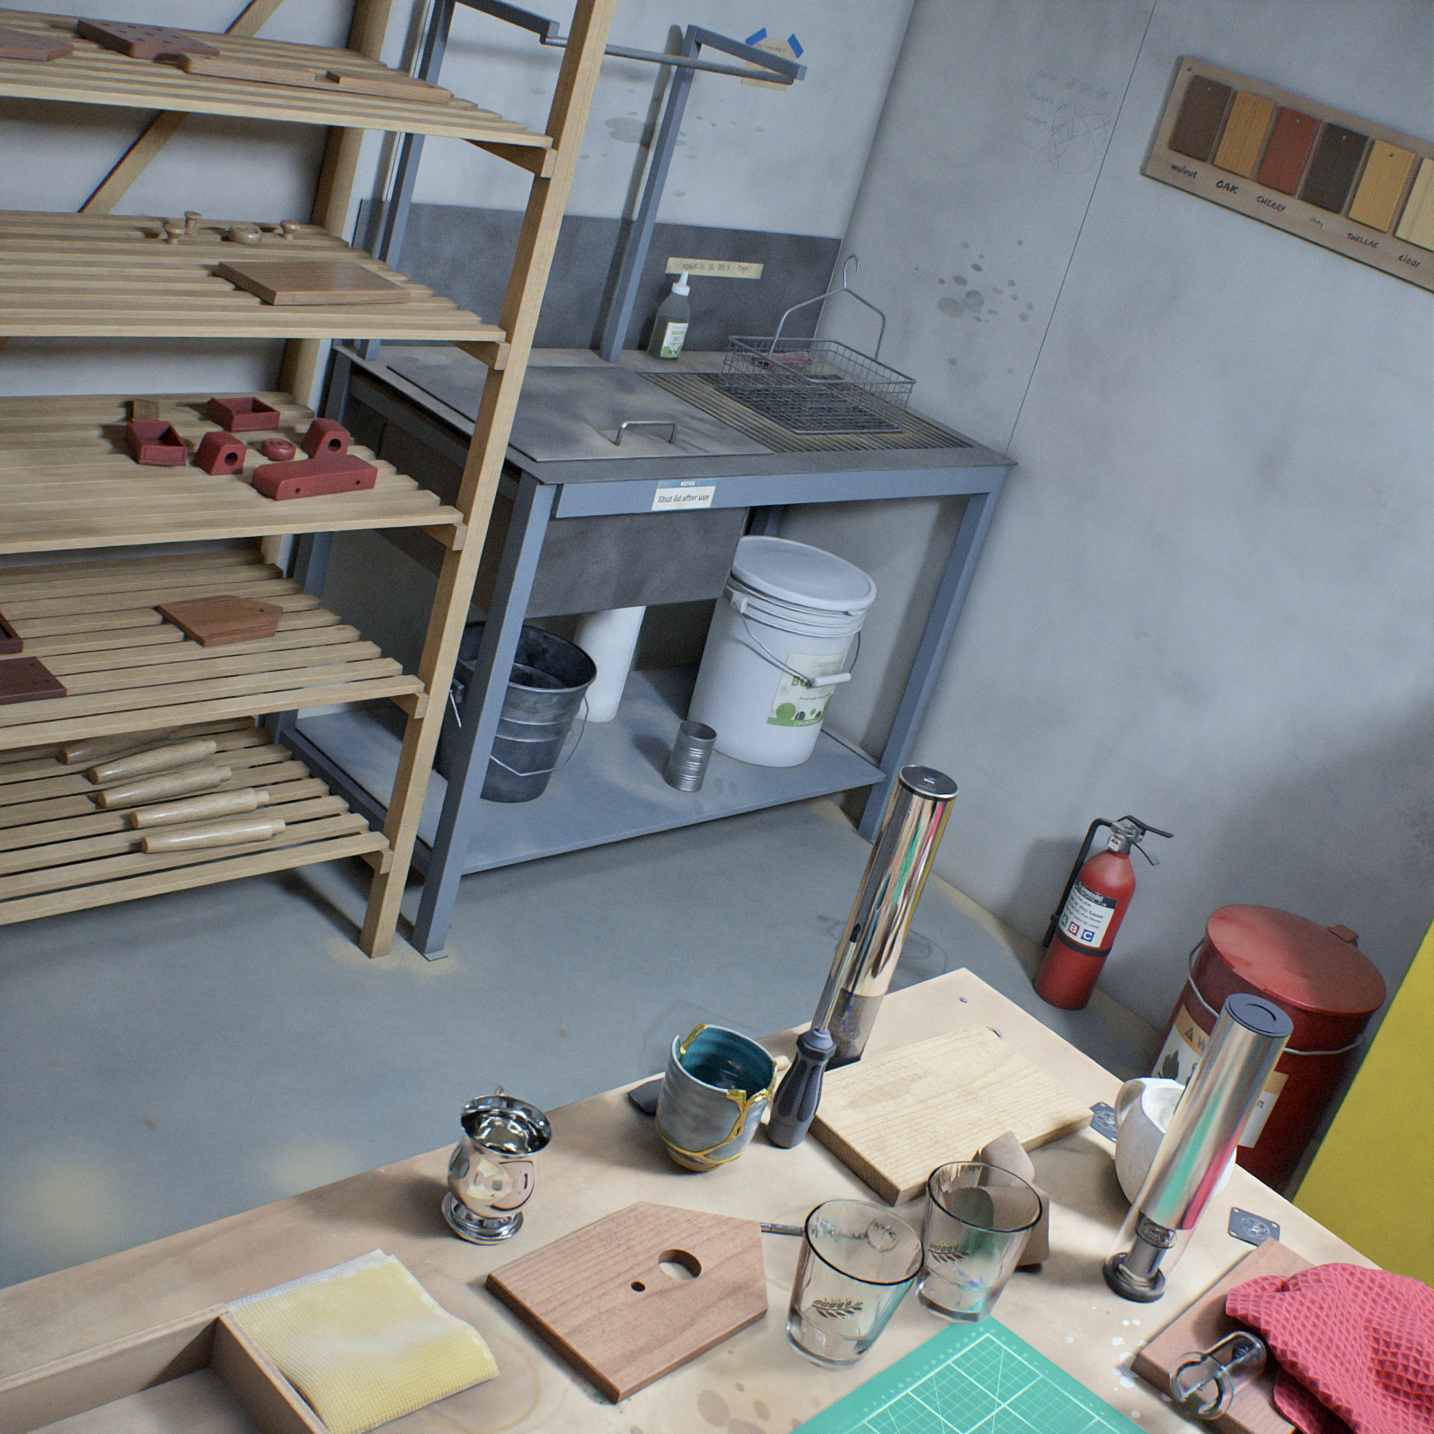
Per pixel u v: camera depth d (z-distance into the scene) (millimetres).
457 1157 1300
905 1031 1710
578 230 3395
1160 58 3352
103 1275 1179
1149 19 3357
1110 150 3447
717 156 3550
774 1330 1310
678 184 3516
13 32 2238
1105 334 3502
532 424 3026
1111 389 3507
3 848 2717
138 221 2723
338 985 3014
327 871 3306
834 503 4000
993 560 3736
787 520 4095
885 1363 1309
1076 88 3480
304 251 2811
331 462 2757
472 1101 1315
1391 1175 2758
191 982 2910
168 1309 1170
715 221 3628
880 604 3945
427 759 2976
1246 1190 1620
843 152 3779
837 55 3637
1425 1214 2725
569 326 3491
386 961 3111
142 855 2787
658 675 4055
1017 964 3675
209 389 3023
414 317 2643
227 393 3006
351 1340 1181
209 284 2523
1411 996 2710
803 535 4069
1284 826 3360
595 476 2897
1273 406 3284
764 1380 1263
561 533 2998
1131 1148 1522
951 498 3789
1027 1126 1589
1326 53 3132
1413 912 3203
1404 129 3055
